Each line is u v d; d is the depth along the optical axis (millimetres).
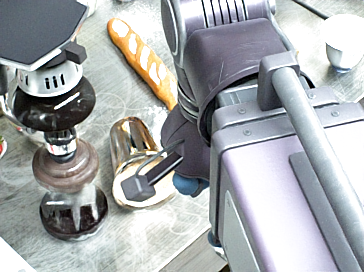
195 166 710
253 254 460
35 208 1133
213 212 541
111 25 1335
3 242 1079
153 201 1130
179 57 618
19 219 1121
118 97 1265
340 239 444
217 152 491
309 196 463
